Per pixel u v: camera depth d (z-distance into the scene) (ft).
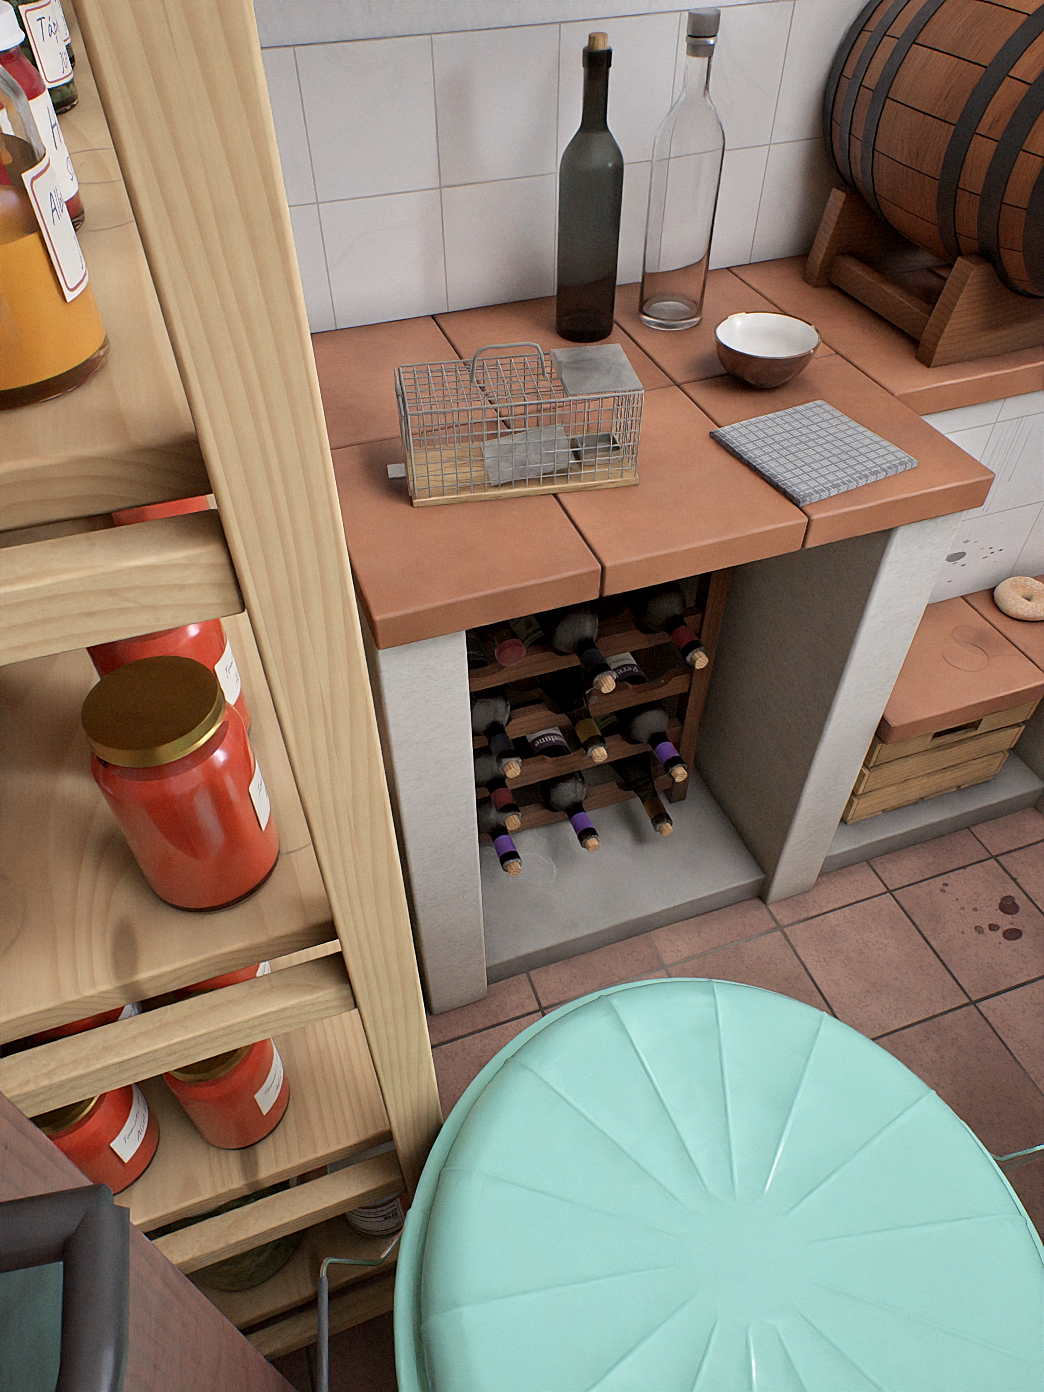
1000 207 3.221
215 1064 2.265
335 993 1.812
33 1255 0.768
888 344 3.794
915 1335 1.897
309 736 1.288
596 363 2.977
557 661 4.119
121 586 1.050
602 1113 2.201
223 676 1.954
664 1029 2.350
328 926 1.829
